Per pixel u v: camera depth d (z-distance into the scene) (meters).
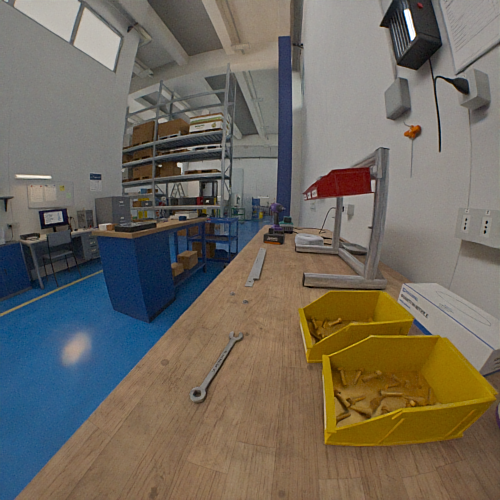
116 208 2.745
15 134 1.159
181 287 2.248
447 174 0.350
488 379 0.104
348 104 1.117
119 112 3.023
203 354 0.236
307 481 0.077
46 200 1.893
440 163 0.372
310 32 2.126
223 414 0.146
